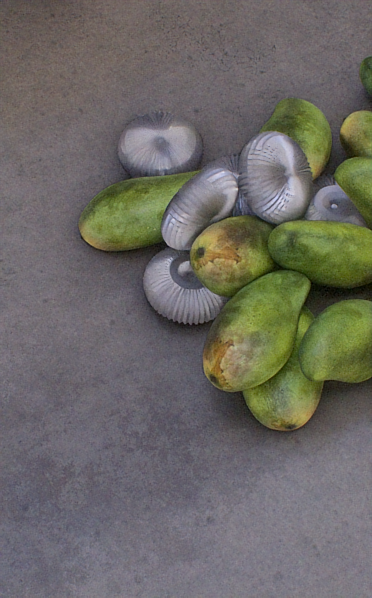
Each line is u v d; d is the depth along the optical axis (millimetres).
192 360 1026
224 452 979
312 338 919
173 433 988
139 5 1257
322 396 1008
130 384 1012
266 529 944
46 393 1006
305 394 950
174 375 1017
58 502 954
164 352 1029
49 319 1046
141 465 972
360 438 988
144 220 1038
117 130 1165
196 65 1212
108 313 1050
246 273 980
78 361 1024
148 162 1100
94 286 1066
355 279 1014
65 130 1164
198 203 968
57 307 1053
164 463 973
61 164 1141
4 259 1080
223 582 920
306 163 1027
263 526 945
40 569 924
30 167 1138
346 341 925
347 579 923
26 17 1245
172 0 1261
